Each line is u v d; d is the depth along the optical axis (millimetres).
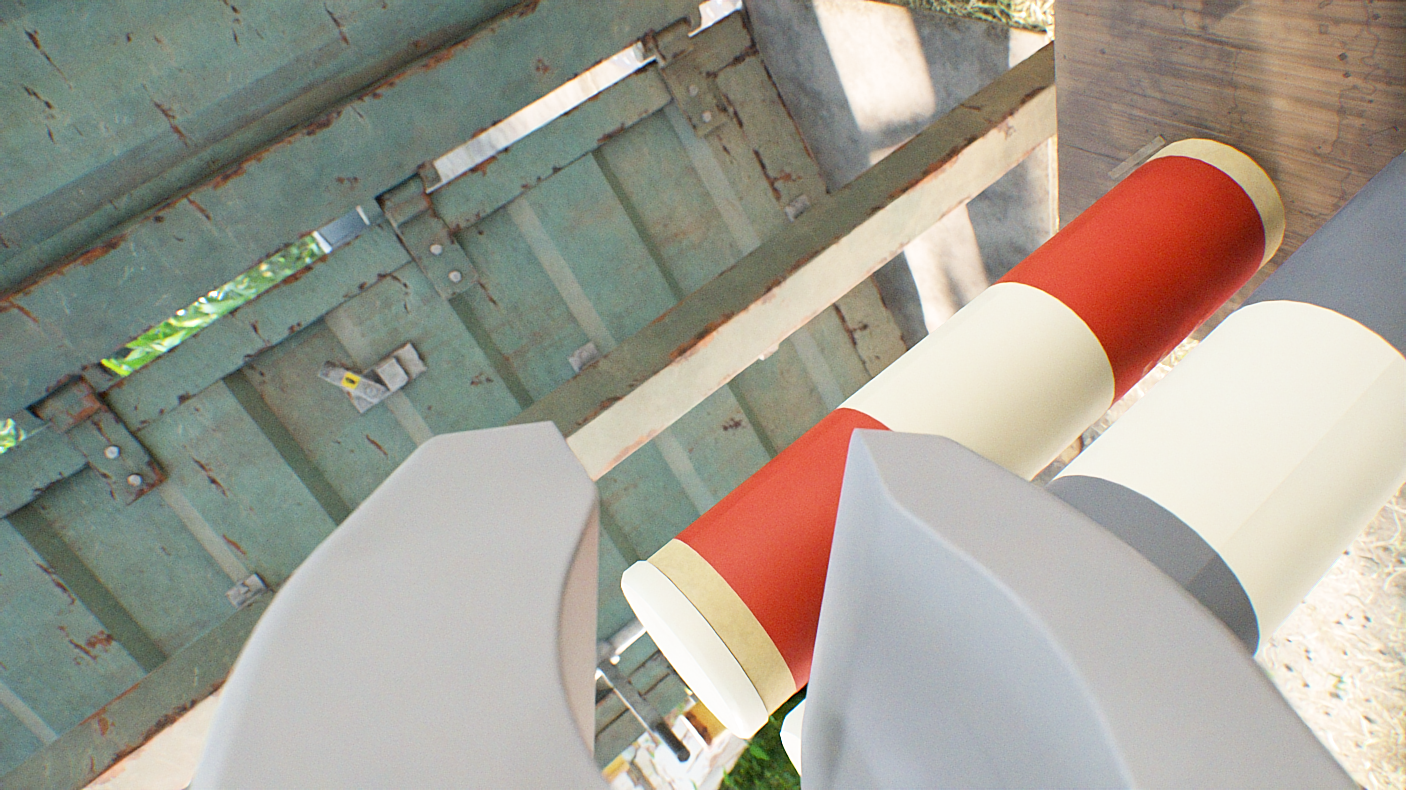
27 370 1420
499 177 1787
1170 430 191
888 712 101
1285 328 201
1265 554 176
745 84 1986
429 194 1737
